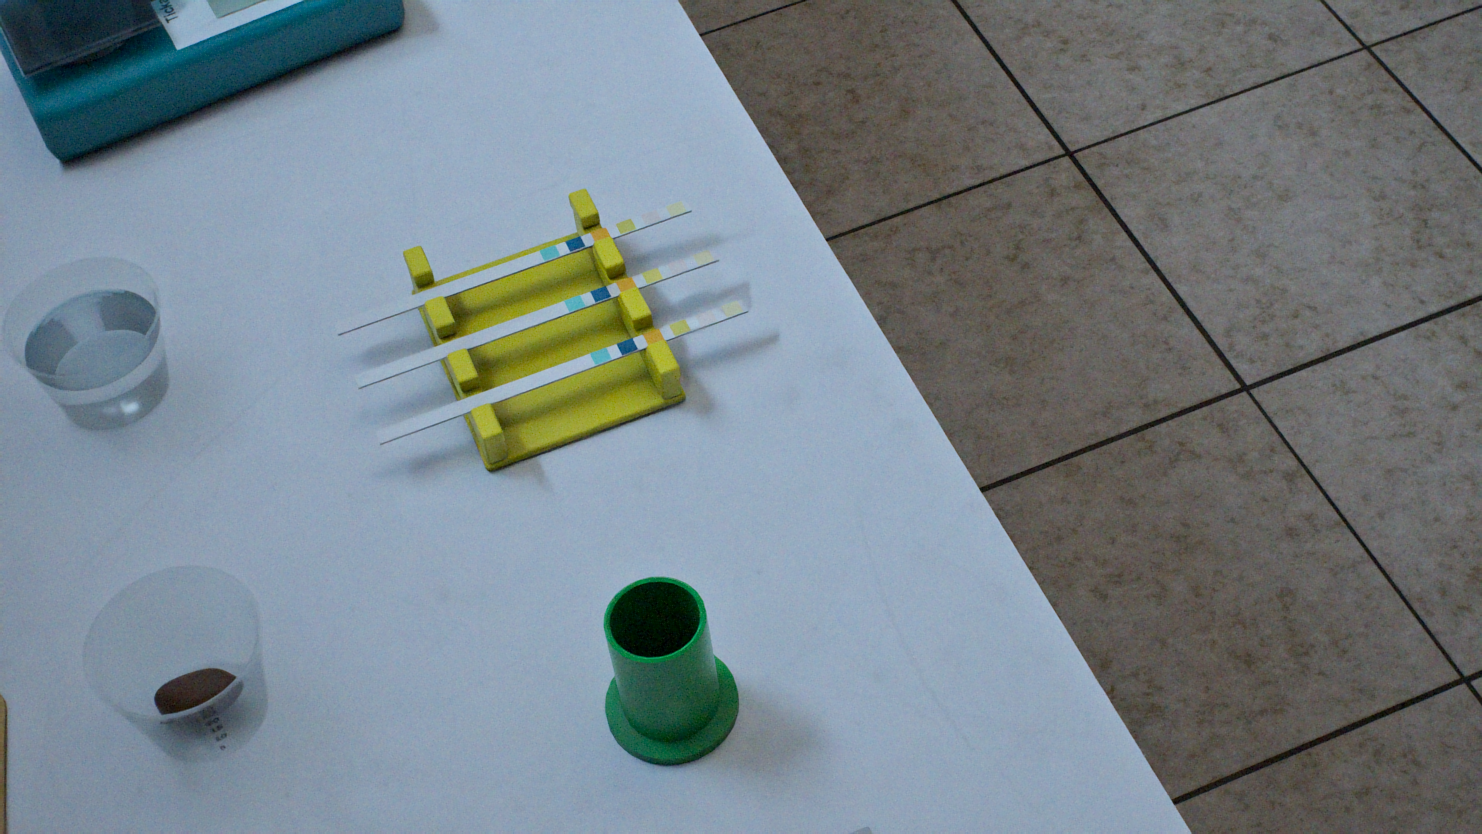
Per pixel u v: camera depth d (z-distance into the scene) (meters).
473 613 0.566
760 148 0.668
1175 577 1.653
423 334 0.631
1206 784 1.540
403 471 0.599
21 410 0.626
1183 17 2.055
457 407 0.595
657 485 0.588
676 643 0.540
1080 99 1.996
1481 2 2.032
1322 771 1.537
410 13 0.724
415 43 0.714
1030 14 2.076
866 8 2.102
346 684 0.556
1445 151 1.913
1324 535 1.665
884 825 0.517
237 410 0.618
